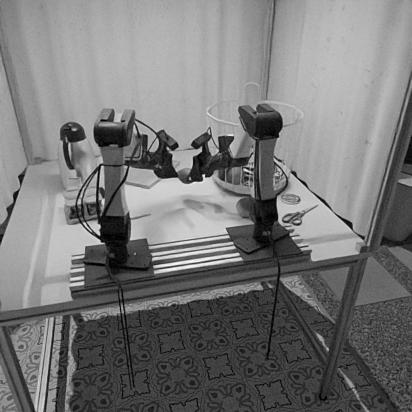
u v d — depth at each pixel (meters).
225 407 1.670
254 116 1.092
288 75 1.787
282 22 1.790
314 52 1.554
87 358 1.881
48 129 1.857
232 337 2.007
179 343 1.968
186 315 2.138
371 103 1.256
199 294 2.286
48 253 1.258
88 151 1.577
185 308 2.185
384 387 1.771
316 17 1.516
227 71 1.956
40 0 1.603
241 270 1.197
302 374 1.820
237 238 1.269
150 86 1.889
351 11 1.295
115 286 1.101
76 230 1.379
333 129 1.481
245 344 1.969
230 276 1.181
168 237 1.349
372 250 1.292
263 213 1.149
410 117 1.067
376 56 1.199
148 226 1.410
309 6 1.534
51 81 1.768
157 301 2.230
